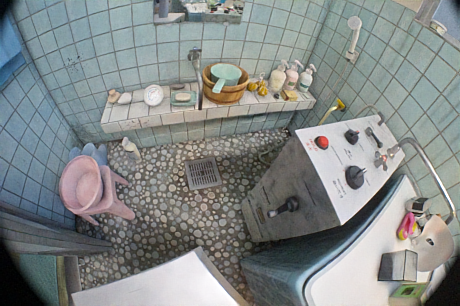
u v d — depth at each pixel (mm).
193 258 234
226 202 876
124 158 908
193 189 889
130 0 403
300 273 209
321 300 149
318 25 742
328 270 193
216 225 777
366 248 217
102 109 747
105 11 382
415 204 246
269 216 391
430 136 289
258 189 579
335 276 182
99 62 543
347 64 640
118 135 953
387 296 115
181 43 662
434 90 250
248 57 839
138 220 694
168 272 202
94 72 565
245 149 1128
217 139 1146
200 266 225
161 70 736
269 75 986
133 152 846
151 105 686
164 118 707
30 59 280
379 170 317
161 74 753
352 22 449
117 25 460
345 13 560
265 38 764
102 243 464
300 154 343
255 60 866
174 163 972
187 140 1077
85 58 485
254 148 1146
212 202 860
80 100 629
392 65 419
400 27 313
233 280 578
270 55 862
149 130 889
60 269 292
